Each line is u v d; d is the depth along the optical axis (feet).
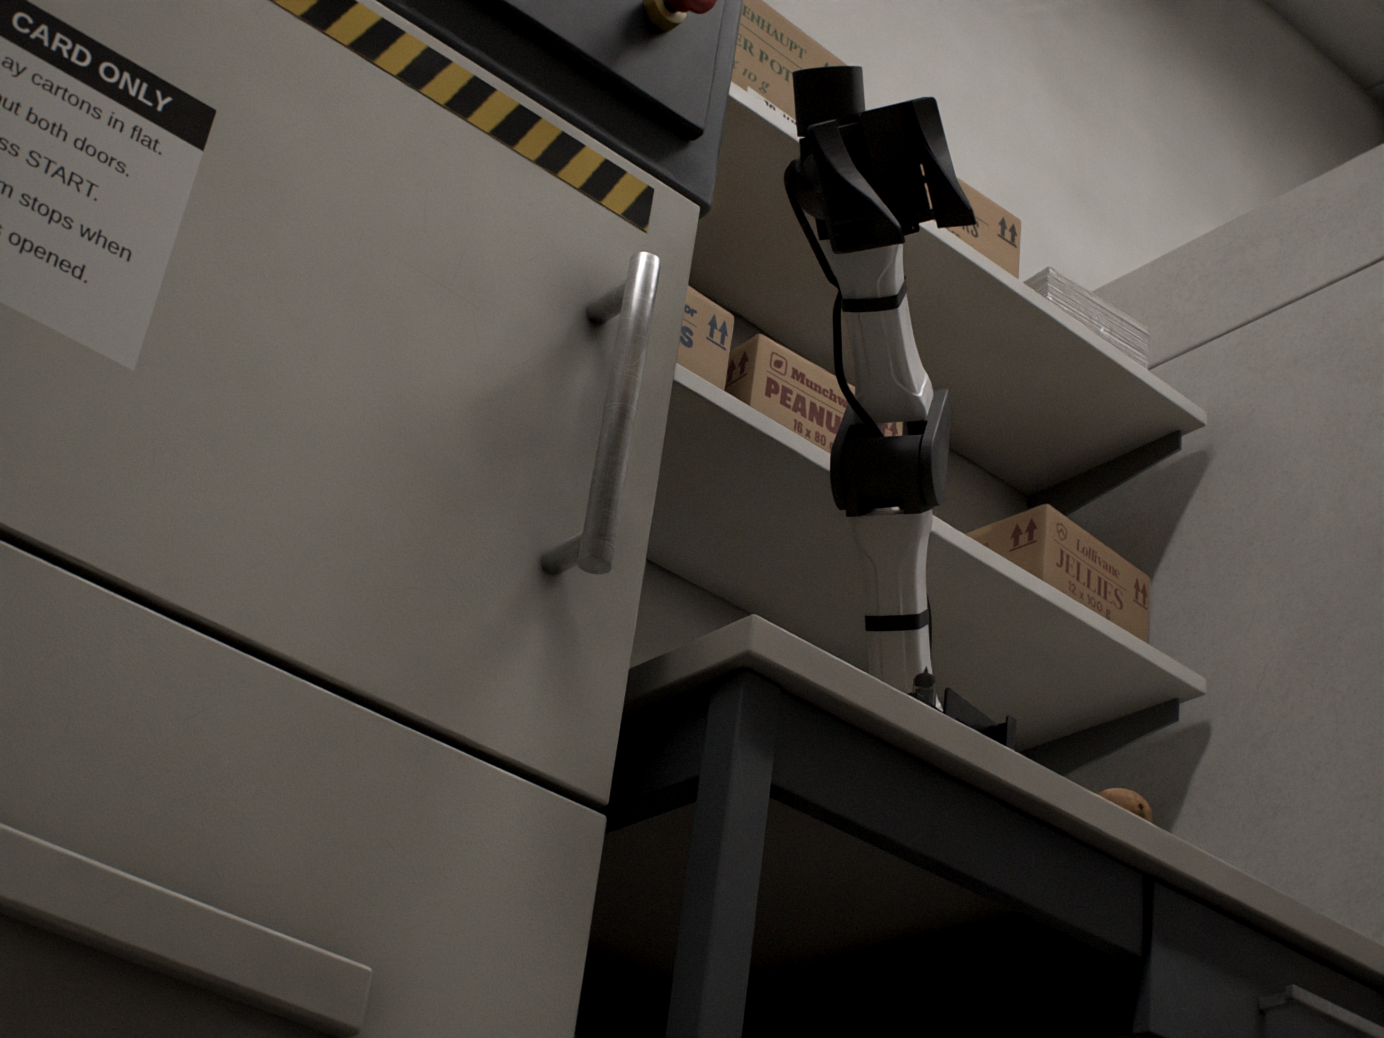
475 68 4.987
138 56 4.353
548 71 5.161
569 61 5.221
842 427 6.350
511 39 5.113
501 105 4.999
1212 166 10.881
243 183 4.429
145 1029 3.678
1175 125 10.769
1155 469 8.579
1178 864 5.473
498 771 4.371
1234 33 11.550
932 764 5.084
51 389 3.972
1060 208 9.803
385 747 4.209
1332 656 7.467
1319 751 7.332
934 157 5.437
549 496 4.705
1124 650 7.507
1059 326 7.887
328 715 4.146
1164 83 10.840
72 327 4.043
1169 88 10.857
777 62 7.420
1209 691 7.849
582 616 4.655
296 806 4.031
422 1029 4.050
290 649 4.138
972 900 5.774
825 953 6.246
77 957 3.639
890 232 5.291
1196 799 7.675
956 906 5.823
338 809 4.090
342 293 4.509
